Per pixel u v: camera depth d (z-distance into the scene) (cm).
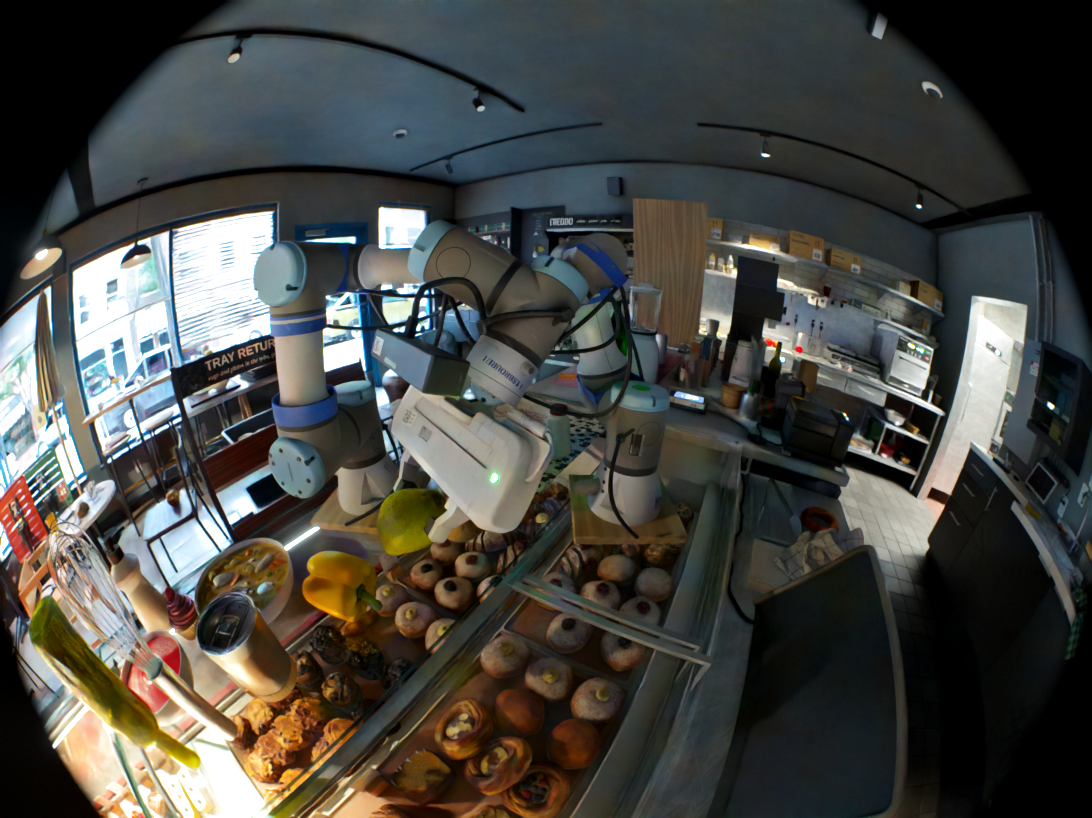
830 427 74.7
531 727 45.0
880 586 28.8
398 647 63.2
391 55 79.3
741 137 166.9
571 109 175.5
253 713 39.4
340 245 32.9
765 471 88.6
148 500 178.3
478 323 28.9
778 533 66.1
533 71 120.6
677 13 47.2
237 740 32.7
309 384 35.4
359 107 131.8
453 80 124.2
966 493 106.1
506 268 27.2
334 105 117.3
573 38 83.1
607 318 53.0
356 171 262.3
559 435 74.2
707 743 31.4
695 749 31.0
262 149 134.2
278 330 30.0
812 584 41.5
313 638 54.5
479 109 146.7
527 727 44.8
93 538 62.7
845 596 33.9
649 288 115.1
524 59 106.0
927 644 90.0
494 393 29.0
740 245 259.9
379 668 52.3
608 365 55.6
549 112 182.3
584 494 56.1
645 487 52.9
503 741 42.1
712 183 259.8
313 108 110.4
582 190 330.2
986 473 86.2
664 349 161.7
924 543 157.1
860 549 36.6
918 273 173.9
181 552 141.3
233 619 24.3
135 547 130.4
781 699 30.0
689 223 158.7
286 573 38.8
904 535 168.9
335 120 139.0
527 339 28.6
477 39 81.5
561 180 334.0
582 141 241.7
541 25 71.6
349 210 287.2
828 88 57.0
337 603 34.0
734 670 40.4
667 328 206.3
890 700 17.0
